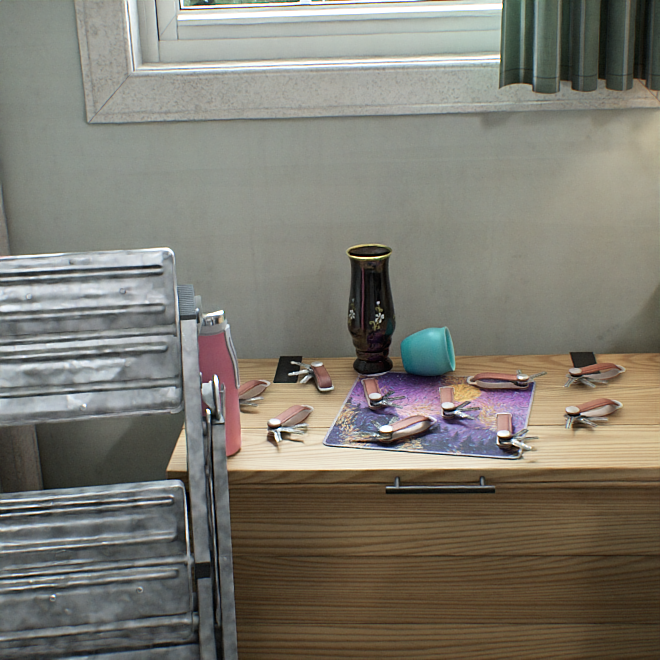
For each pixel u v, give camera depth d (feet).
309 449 5.986
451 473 5.750
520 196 6.996
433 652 6.183
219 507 5.461
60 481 7.869
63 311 5.419
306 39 6.966
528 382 6.486
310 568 6.049
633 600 5.998
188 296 5.407
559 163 6.912
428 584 6.039
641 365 6.757
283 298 7.314
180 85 6.850
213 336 5.731
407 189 7.024
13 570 5.367
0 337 5.250
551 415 6.223
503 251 7.121
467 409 6.223
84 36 6.761
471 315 7.277
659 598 5.984
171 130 6.987
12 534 5.491
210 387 5.624
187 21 6.937
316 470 5.793
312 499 5.908
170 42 7.022
